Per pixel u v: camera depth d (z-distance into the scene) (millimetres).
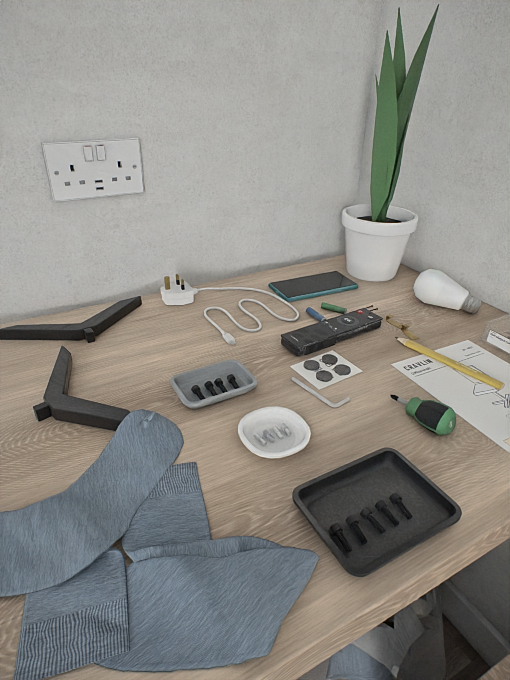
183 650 314
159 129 753
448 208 819
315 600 349
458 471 462
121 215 786
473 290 814
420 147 841
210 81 758
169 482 441
